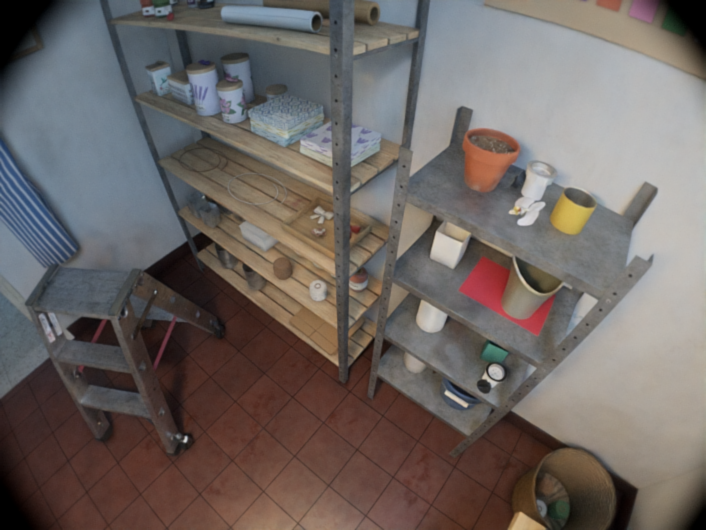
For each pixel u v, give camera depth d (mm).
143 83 1459
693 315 740
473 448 1500
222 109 1061
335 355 1645
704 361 776
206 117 1124
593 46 574
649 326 847
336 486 1386
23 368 1619
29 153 1187
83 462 1350
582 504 1231
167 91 1289
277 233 1222
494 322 859
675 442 989
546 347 813
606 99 620
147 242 1937
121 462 1376
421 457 1474
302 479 1399
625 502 1267
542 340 826
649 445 1081
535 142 780
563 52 618
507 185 771
